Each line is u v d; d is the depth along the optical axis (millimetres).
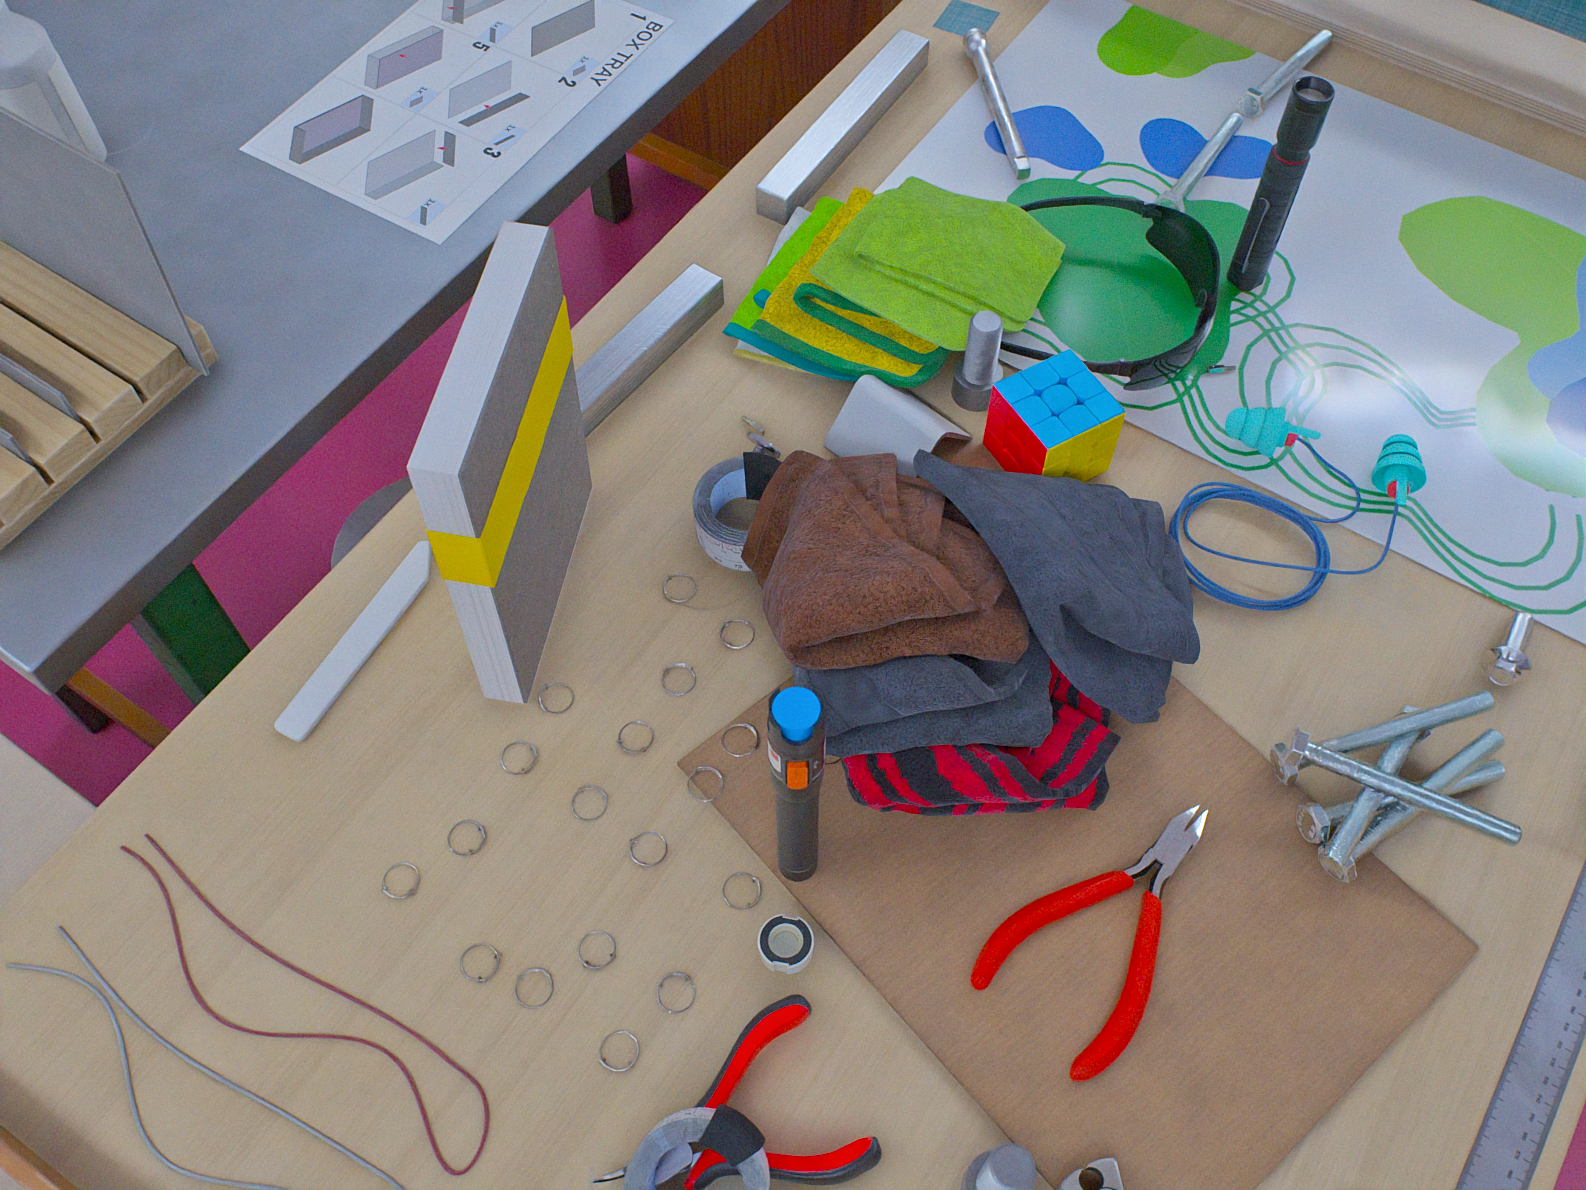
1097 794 704
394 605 789
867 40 1057
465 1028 669
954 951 682
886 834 715
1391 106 1011
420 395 1980
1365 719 751
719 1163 622
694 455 850
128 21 1035
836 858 708
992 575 713
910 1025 663
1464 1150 634
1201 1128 637
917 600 669
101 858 716
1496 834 678
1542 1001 669
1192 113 1008
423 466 585
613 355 860
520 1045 665
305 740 751
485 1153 639
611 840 719
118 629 785
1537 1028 662
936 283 868
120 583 770
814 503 738
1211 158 966
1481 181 969
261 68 1002
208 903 701
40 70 876
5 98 878
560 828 723
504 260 647
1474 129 1000
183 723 757
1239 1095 644
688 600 795
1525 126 1002
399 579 798
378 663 776
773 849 711
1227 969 676
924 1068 657
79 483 807
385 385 1990
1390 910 690
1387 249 934
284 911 701
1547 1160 631
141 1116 648
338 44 1016
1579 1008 667
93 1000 677
